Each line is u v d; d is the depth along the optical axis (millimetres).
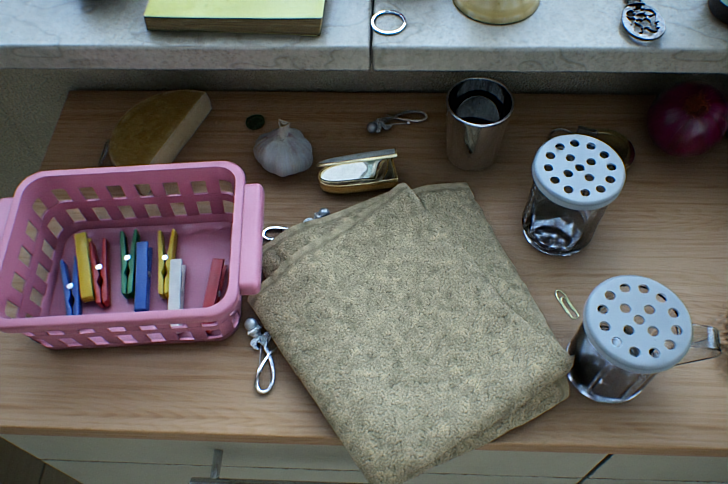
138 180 623
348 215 646
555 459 625
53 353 604
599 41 586
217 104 764
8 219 587
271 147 671
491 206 677
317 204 684
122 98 773
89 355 602
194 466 706
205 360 596
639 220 663
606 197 562
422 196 657
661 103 670
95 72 765
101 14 625
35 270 611
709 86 659
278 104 761
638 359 484
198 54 605
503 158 710
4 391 586
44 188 622
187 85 778
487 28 599
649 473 657
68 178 616
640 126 728
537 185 580
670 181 687
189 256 651
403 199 641
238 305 599
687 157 703
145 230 669
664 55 584
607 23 598
